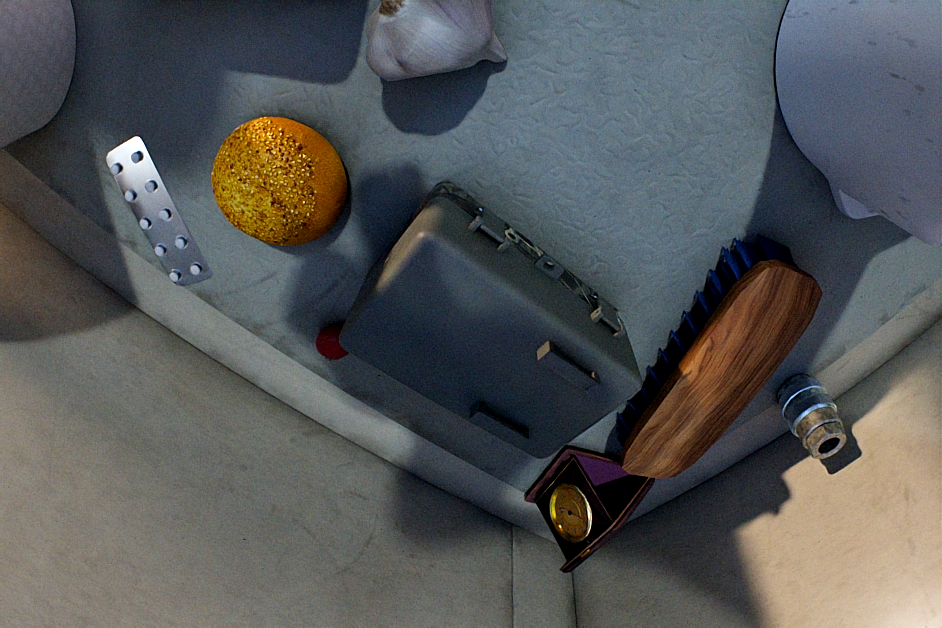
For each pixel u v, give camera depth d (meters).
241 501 0.286
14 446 0.192
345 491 0.352
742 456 0.393
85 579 0.184
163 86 0.216
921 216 0.163
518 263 0.232
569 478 0.376
